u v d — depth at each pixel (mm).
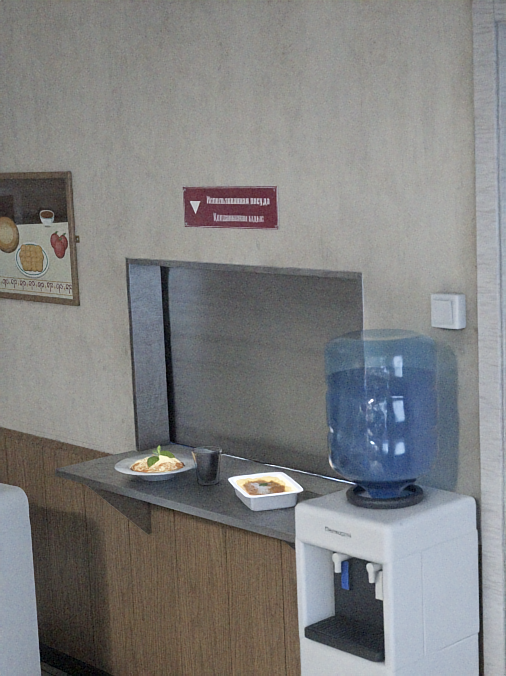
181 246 3852
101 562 4373
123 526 4251
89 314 4243
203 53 3668
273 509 3430
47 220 4338
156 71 3830
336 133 3335
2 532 3698
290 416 3802
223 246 3714
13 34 4352
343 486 3625
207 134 3701
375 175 3257
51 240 4336
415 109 3135
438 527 3025
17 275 4518
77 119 4150
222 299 3956
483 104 2970
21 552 3753
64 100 4188
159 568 4136
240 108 3586
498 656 3152
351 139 3300
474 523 3118
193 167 3765
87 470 3927
